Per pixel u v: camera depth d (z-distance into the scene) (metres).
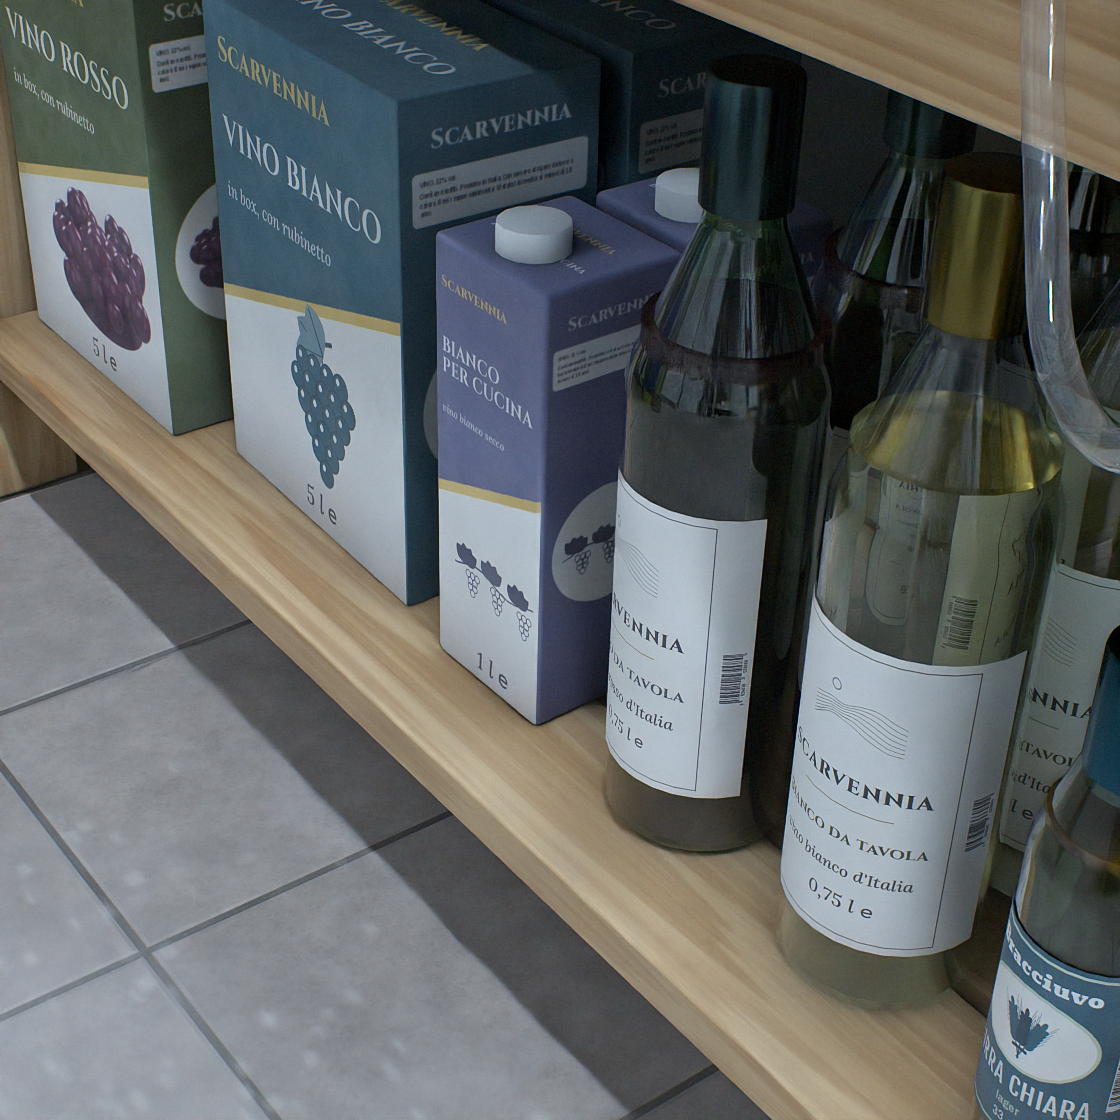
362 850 0.913
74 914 0.871
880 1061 0.653
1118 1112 0.583
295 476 0.934
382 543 0.875
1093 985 0.552
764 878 0.728
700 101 0.834
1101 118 0.420
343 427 0.871
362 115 0.767
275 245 0.872
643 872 0.729
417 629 0.860
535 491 0.740
